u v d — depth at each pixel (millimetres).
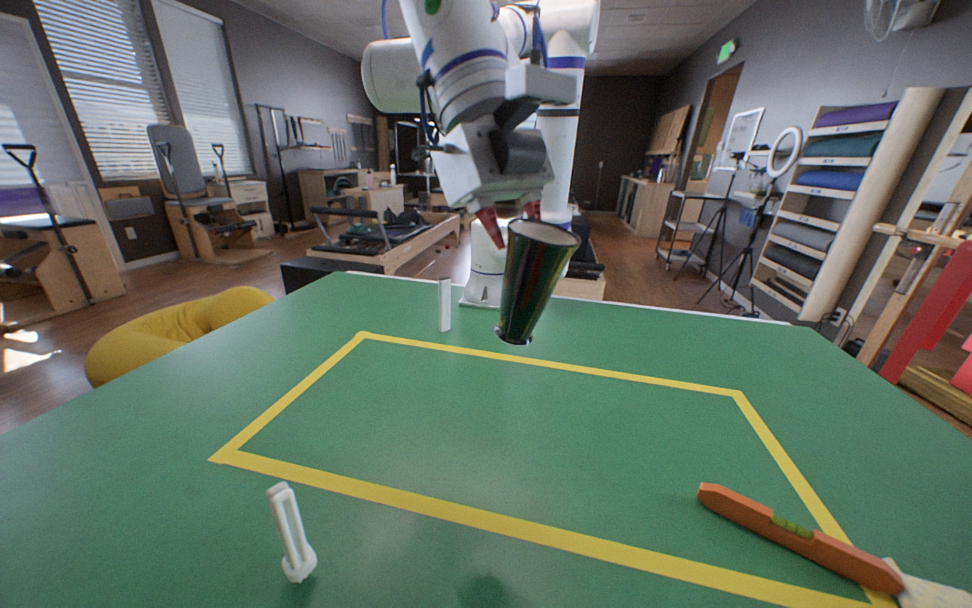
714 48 4749
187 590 436
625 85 7400
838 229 2099
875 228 1877
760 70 3512
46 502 534
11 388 1833
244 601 427
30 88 2774
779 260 2597
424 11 370
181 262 3878
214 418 711
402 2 394
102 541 485
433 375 876
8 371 1965
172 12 3747
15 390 1820
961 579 480
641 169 7953
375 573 461
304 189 5830
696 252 4486
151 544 484
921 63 1894
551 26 852
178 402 751
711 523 542
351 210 2676
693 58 5537
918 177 1833
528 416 750
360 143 7354
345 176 6669
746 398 836
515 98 331
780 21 3272
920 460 676
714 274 3929
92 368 1626
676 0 3861
